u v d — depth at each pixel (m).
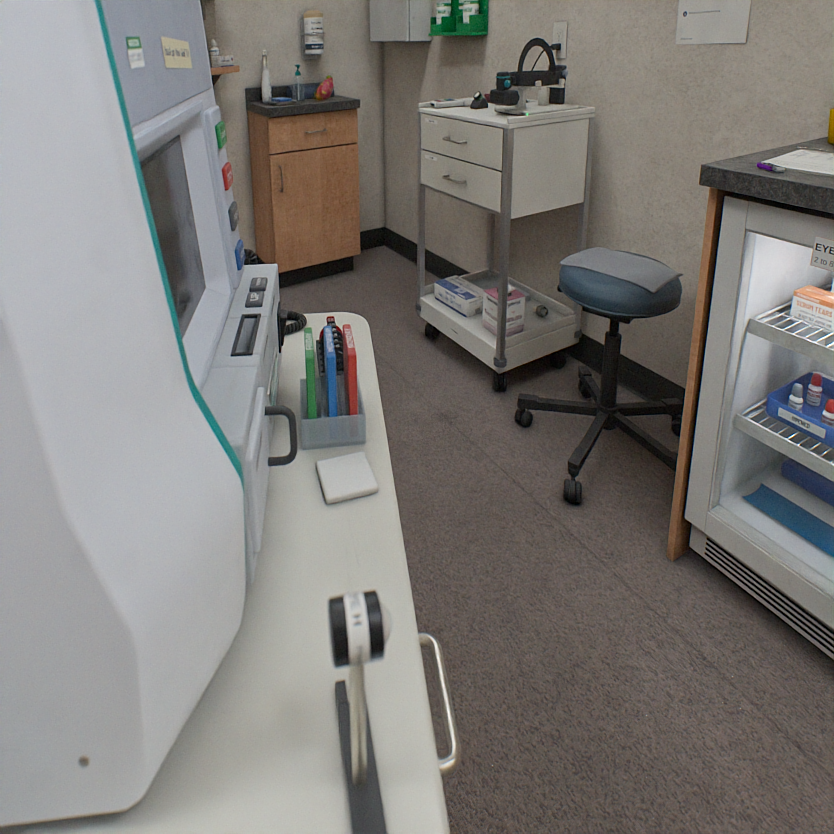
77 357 0.329
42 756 0.352
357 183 3.138
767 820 0.996
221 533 0.415
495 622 1.325
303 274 3.179
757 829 0.985
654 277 1.630
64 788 0.358
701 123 1.794
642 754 1.082
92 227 0.346
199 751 0.407
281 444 0.710
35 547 0.319
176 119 0.550
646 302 1.575
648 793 1.029
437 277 3.191
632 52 1.975
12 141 0.298
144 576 0.350
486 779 1.051
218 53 2.897
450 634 1.302
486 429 1.969
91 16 0.365
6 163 0.294
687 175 1.855
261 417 0.557
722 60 1.715
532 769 1.063
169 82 0.545
